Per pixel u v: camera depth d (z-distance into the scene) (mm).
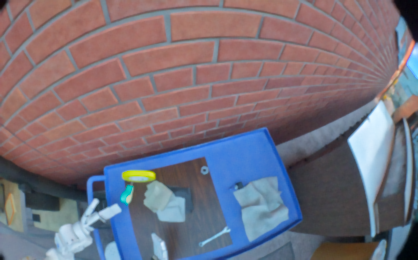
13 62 85
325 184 414
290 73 458
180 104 470
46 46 134
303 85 556
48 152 415
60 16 109
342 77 575
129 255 399
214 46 308
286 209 472
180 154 630
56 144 398
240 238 462
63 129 354
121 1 152
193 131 663
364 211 201
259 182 575
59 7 90
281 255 957
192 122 584
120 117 422
